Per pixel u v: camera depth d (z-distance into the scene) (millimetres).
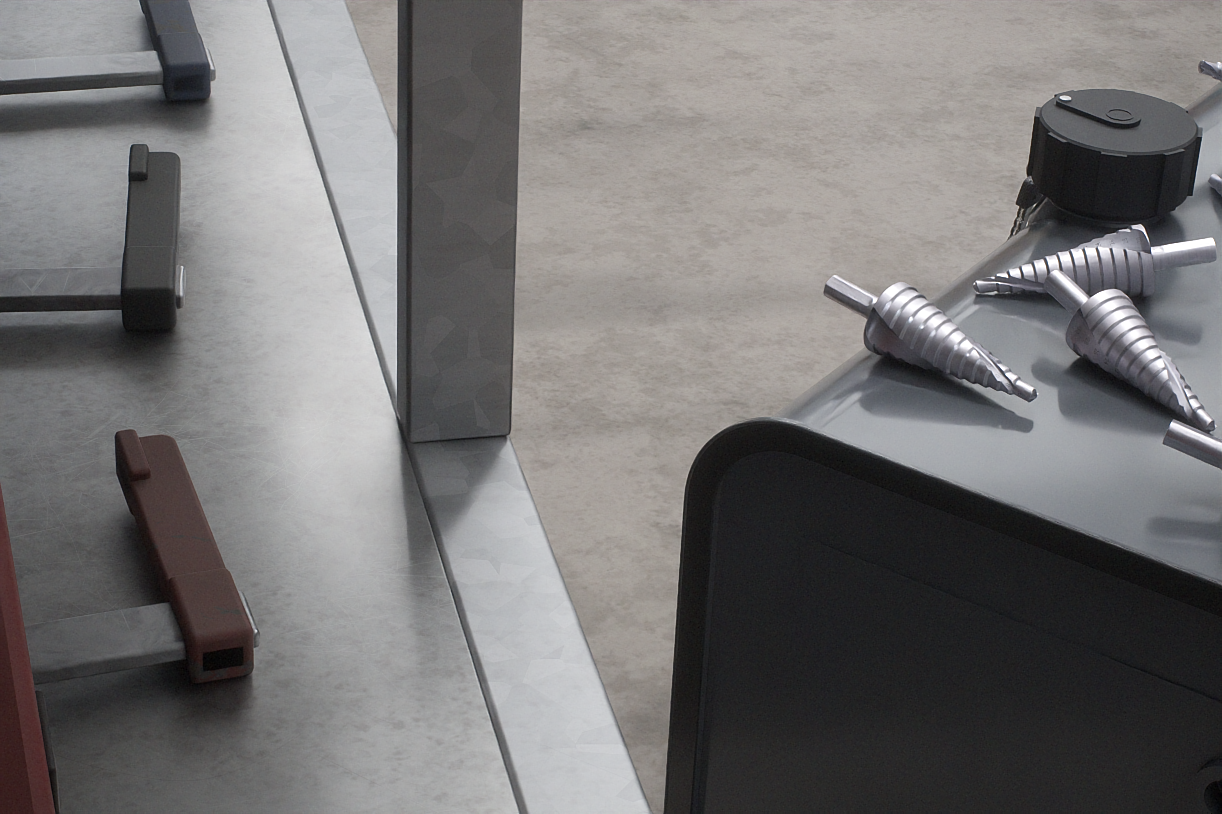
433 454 988
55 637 853
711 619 1067
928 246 1706
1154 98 1191
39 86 1234
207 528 904
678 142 1827
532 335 1582
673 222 1720
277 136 1223
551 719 851
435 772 825
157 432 993
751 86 1915
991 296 1106
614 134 1834
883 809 1053
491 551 933
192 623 854
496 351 981
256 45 1313
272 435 995
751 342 1586
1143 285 1095
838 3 2061
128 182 1175
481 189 947
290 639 883
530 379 1537
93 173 1181
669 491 1438
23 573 910
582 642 889
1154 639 946
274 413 1008
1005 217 1747
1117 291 1050
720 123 1857
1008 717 998
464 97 927
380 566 922
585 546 1388
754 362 1565
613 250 1682
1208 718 945
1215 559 940
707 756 1100
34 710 519
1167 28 2045
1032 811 1009
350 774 823
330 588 910
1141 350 1031
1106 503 969
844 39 1999
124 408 1007
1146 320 1093
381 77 1901
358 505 955
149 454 939
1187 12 2076
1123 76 1960
